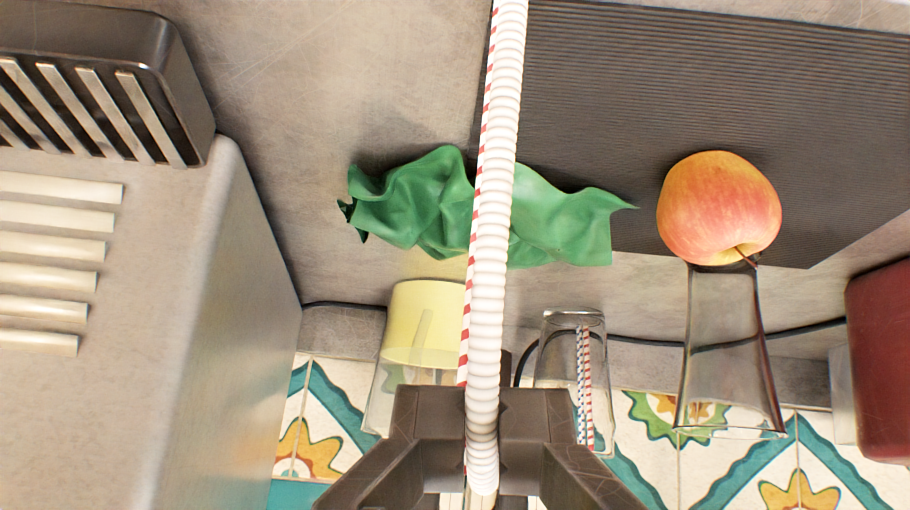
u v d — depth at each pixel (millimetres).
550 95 346
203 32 328
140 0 310
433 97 362
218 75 362
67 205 362
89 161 371
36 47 279
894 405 481
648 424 801
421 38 317
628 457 786
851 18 277
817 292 599
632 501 121
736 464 794
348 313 802
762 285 595
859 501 791
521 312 755
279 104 384
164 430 331
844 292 555
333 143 421
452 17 301
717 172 361
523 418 140
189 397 355
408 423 139
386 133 403
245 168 407
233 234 399
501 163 146
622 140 381
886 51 289
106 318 343
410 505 141
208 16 317
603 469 128
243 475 534
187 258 358
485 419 142
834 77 310
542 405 143
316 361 793
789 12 278
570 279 629
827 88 319
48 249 351
